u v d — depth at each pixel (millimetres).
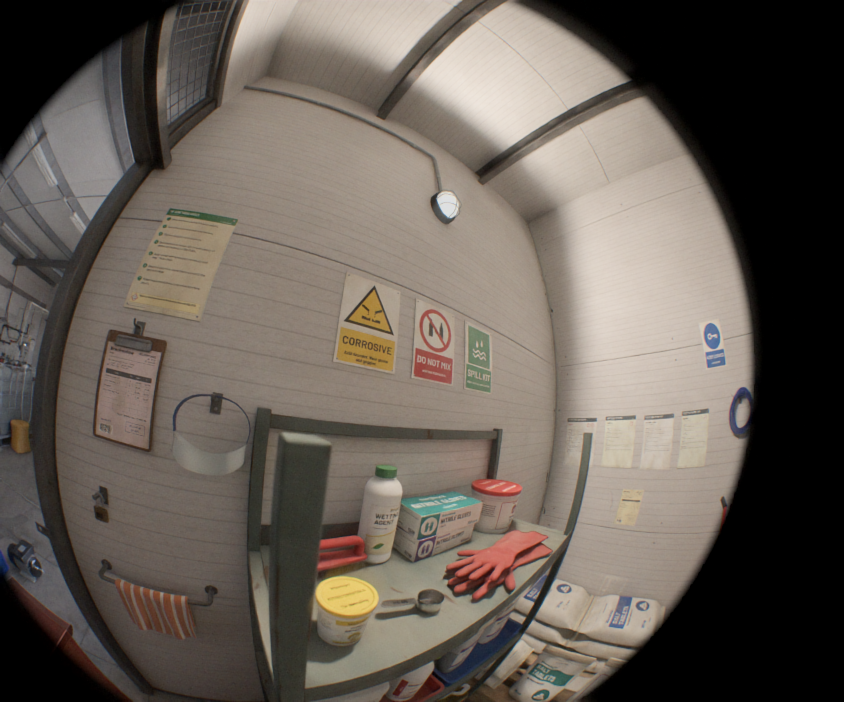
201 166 464
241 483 457
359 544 417
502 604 226
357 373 604
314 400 550
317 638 194
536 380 1051
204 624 320
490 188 1222
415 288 723
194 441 427
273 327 528
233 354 485
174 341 430
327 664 143
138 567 294
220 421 457
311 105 665
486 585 291
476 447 773
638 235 557
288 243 563
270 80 589
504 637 337
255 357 505
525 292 1120
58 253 1675
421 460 660
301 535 123
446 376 731
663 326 495
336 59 503
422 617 245
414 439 657
